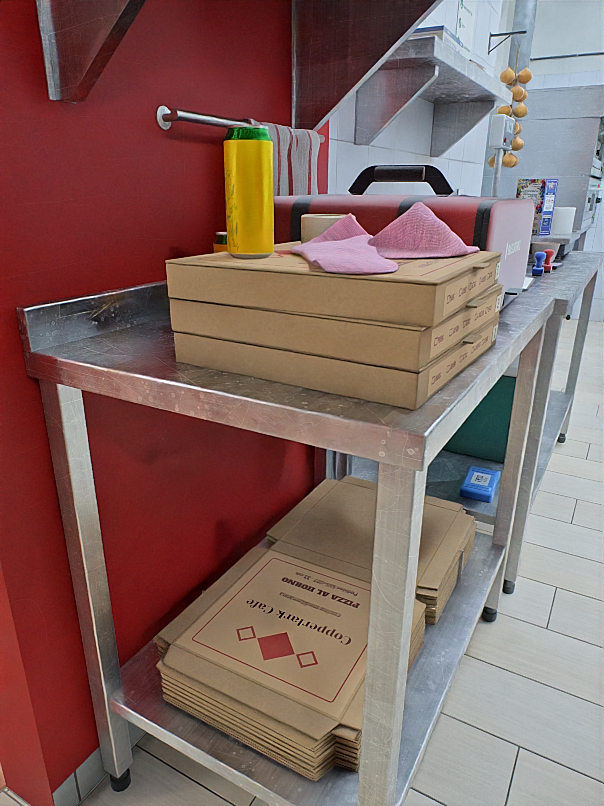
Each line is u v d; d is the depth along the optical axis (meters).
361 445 0.567
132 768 1.153
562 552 1.861
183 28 0.953
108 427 0.973
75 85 0.751
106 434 0.972
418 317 0.557
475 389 0.684
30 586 0.893
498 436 1.895
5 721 1.016
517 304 1.149
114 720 1.037
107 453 0.982
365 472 1.851
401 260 0.699
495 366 0.771
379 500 0.589
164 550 1.168
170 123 0.962
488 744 1.210
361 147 1.603
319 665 0.968
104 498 0.995
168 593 1.207
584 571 1.766
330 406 0.596
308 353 0.634
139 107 0.904
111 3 0.686
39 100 0.758
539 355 1.282
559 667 1.408
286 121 1.262
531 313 1.065
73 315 0.833
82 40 0.724
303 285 0.605
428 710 0.993
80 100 0.776
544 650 1.460
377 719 0.689
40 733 0.967
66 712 1.011
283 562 1.235
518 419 1.337
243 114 1.129
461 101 1.967
